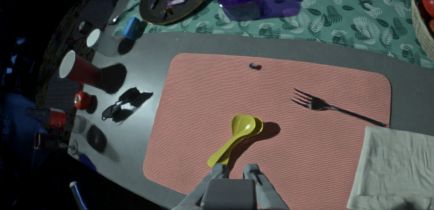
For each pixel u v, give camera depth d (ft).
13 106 10.750
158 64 1.856
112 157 1.826
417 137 0.951
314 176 1.197
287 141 1.311
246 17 1.636
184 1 1.892
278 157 1.308
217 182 0.476
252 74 1.500
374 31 1.227
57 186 6.661
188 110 1.622
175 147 1.592
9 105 11.329
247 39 1.589
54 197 6.646
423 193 0.852
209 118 1.544
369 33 1.240
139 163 1.695
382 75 1.151
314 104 1.288
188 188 1.479
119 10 2.344
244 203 0.386
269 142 1.352
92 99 2.123
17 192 7.100
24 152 8.545
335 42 1.329
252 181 0.475
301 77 1.366
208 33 1.731
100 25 3.312
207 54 1.676
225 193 0.425
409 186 0.914
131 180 1.690
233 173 1.390
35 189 7.430
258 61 1.505
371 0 1.269
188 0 1.896
